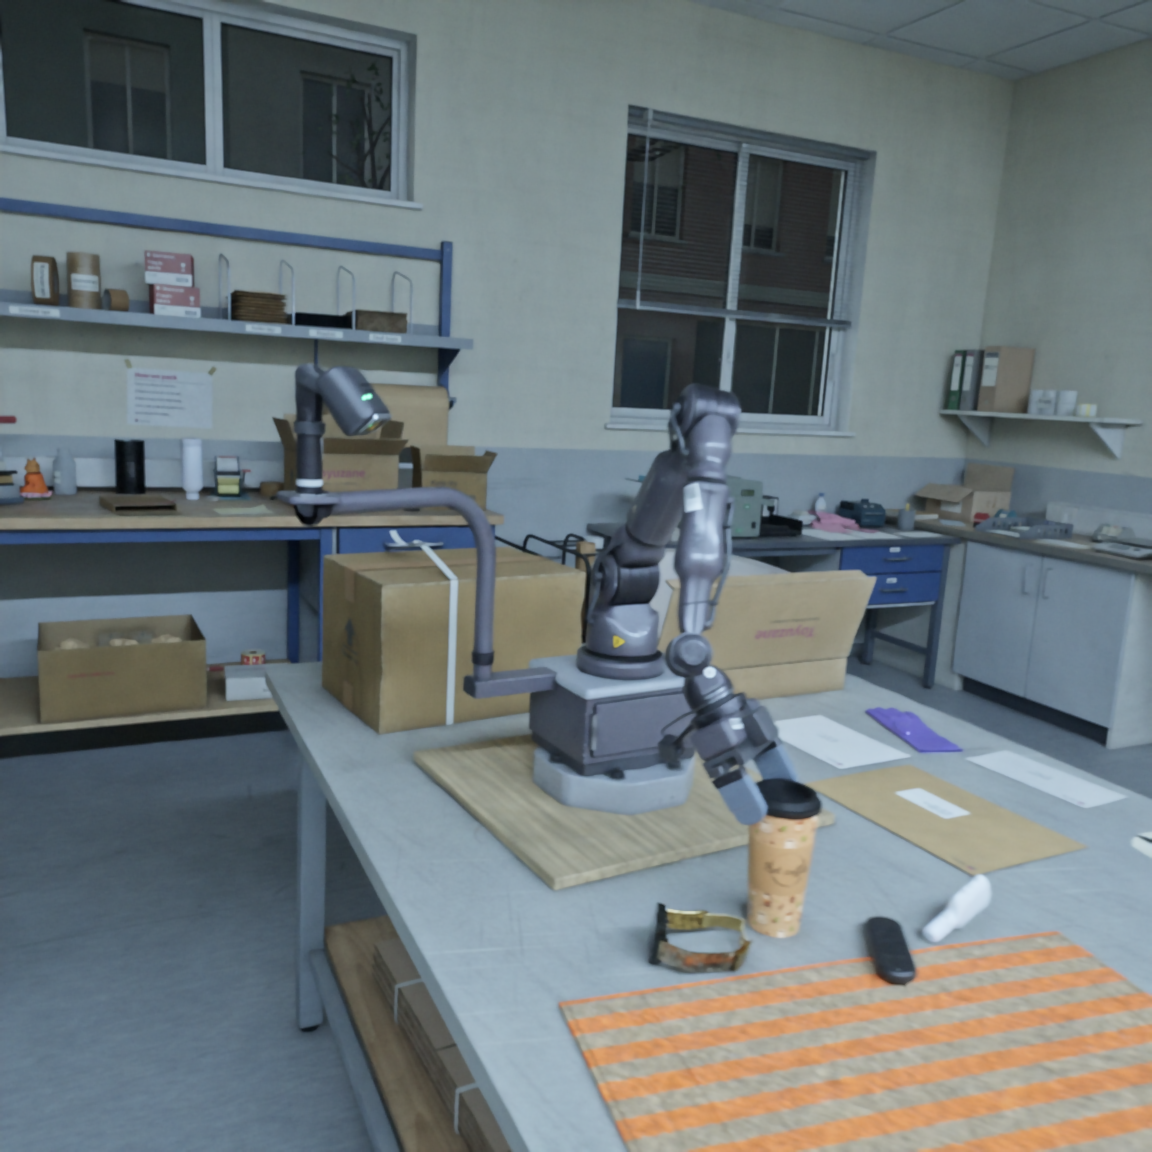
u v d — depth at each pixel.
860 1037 0.950
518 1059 0.899
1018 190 5.263
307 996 2.111
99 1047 2.060
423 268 4.134
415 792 1.462
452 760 1.548
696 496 1.168
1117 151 4.763
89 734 3.765
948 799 1.536
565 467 4.574
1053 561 4.405
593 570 1.442
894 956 1.061
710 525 1.163
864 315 5.141
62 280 3.597
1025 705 4.644
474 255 4.215
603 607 1.433
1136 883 1.306
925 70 5.024
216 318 3.808
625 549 1.381
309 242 3.884
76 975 2.294
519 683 1.398
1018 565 4.571
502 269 4.278
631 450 4.705
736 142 4.806
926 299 5.295
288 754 3.664
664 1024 0.952
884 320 5.202
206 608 4.011
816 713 1.932
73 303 3.465
